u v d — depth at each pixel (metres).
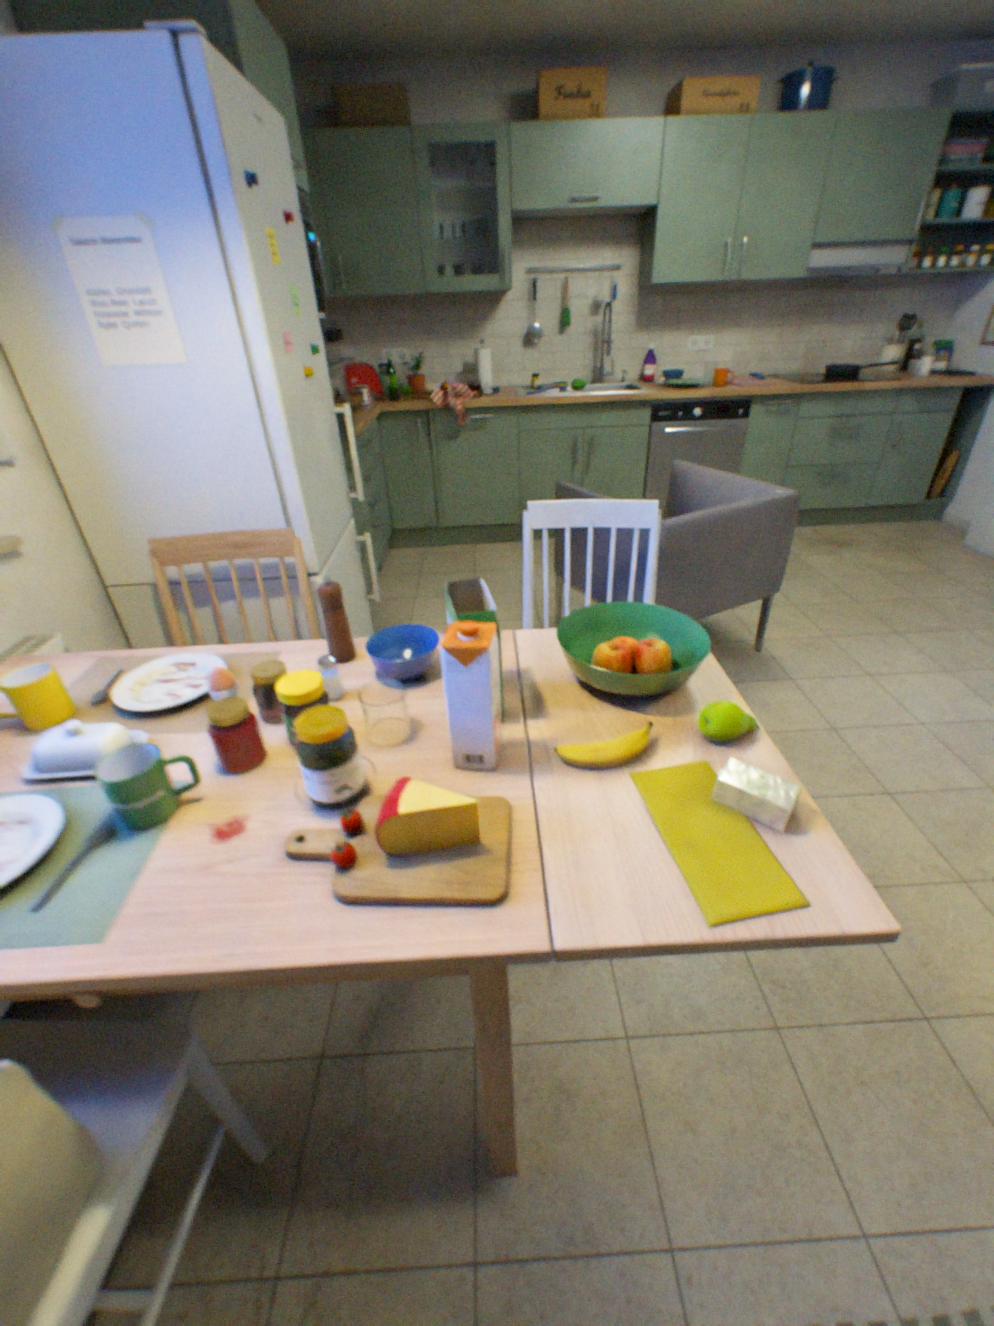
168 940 0.666
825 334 3.782
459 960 0.643
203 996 1.356
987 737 2.040
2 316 1.381
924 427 3.560
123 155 1.239
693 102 2.941
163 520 1.652
